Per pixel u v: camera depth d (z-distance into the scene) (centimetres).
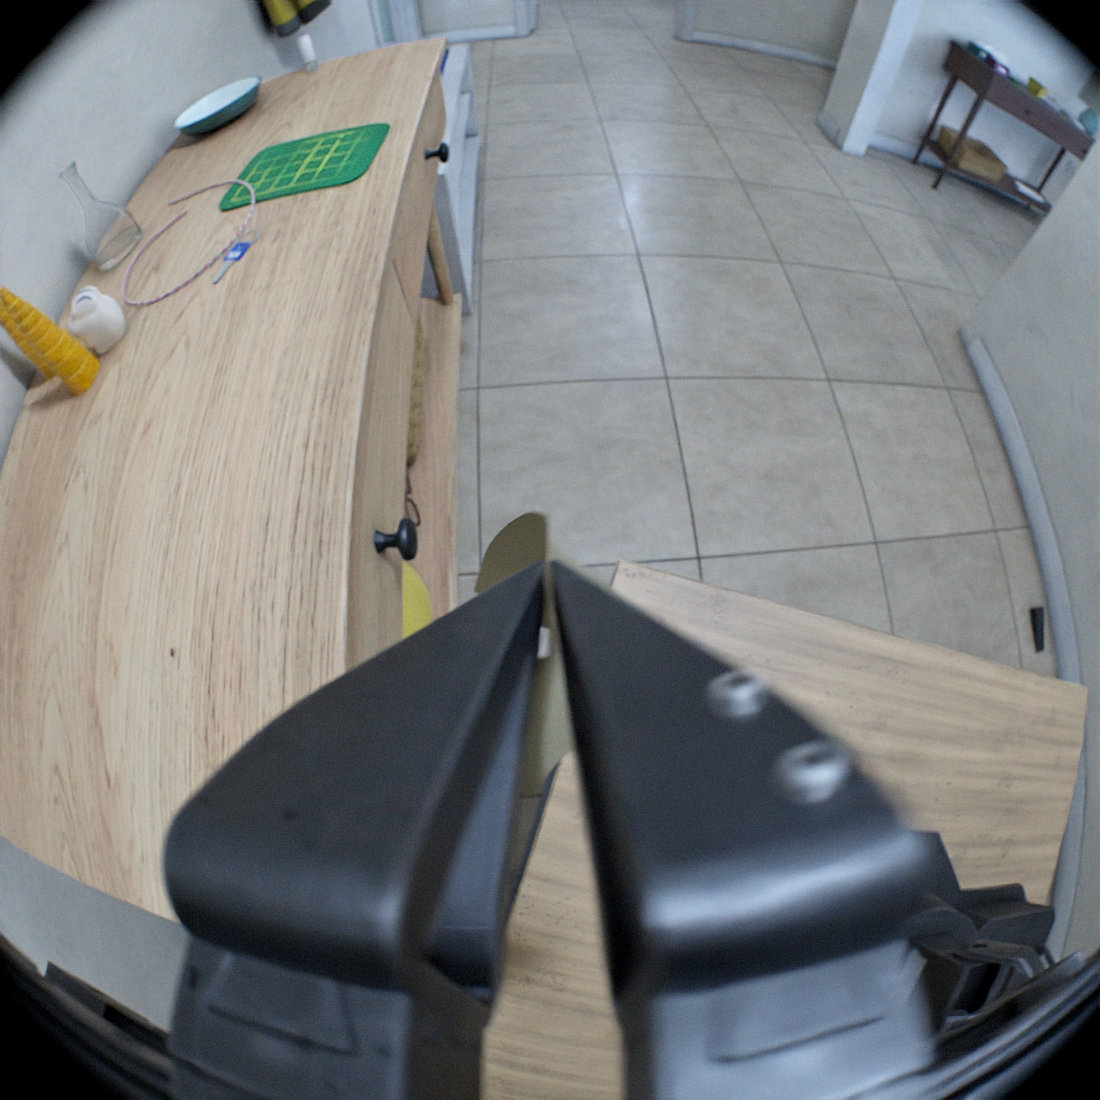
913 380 128.8
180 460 31.1
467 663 5.8
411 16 179.1
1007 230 164.9
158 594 28.0
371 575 37.2
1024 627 105.3
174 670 26.5
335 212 39.0
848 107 152.6
